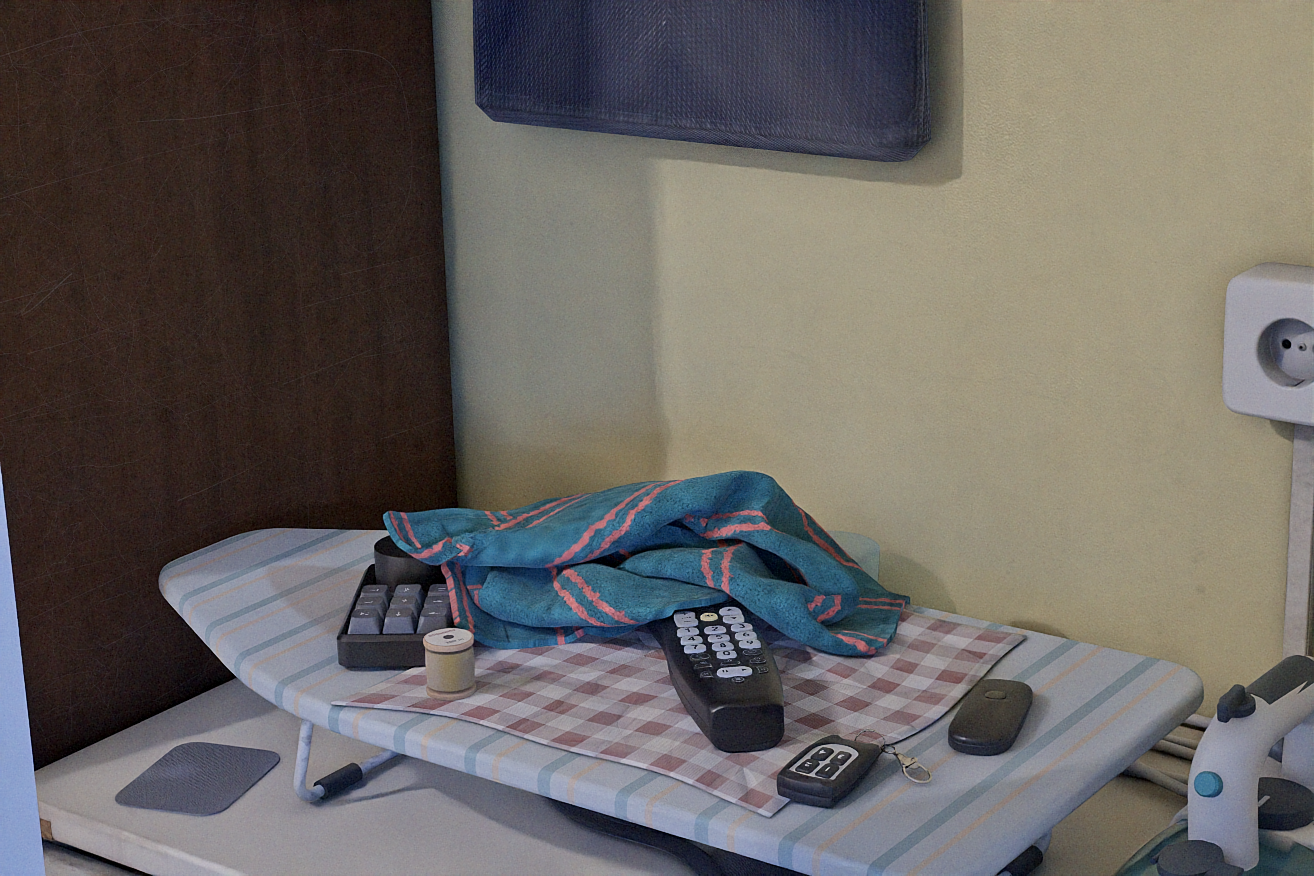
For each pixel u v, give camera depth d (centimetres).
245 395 164.6
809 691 132.9
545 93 165.7
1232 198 143.9
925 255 157.1
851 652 136.6
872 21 149.8
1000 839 116.3
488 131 175.5
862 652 136.7
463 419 184.1
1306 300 138.6
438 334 179.7
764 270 164.7
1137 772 144.6
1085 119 148.1
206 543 163.8
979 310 155.8
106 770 151.2
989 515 159.3
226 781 148.8
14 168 146.1
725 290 167.0
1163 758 148.6
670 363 171.3
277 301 165.7
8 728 99.3
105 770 151.2
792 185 161.6
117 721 159.8
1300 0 138.5
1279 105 140.8
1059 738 126.7
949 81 152.9
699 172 165.7
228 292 161.9
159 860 141.5
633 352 173.0
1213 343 147.0
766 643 133.0
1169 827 126.0
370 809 145.0
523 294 177.5
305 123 165.2
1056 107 149.0
